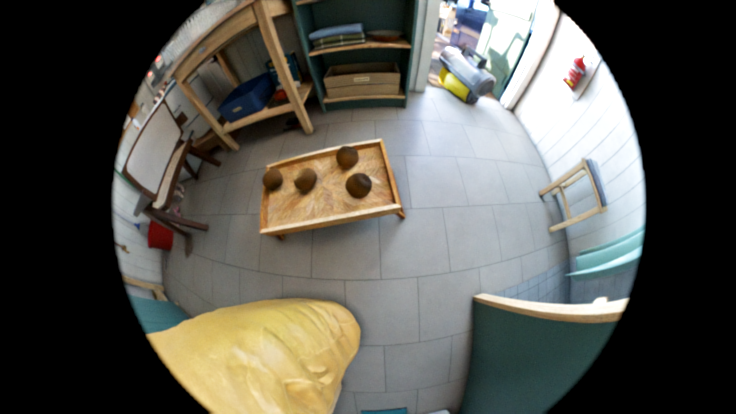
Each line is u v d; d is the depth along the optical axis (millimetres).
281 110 689
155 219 284
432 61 1380
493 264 605
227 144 862
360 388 402
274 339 181
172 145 334
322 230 676
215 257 605
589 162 294
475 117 964
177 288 459
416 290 584
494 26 627
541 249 607
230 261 605
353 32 485
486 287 569
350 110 964
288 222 494
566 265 538
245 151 876
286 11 276
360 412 323
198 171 855
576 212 530
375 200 519
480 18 924
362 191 464
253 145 891
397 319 541
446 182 757
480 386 278
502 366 242
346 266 622
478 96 912
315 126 915
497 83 1014
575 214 540
